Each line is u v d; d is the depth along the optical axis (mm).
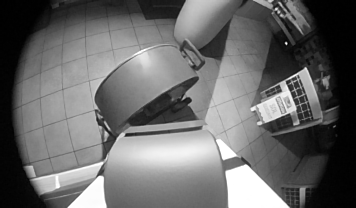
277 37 2863
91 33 1372
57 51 1175
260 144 1696
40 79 1036
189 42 746
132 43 1503
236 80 1849
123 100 632
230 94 1738
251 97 1863
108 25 1472
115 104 648
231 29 2221
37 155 848
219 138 1513
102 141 1139
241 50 2112
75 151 1024
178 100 1353
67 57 1207
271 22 2829
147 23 1656
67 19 1304
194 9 1173
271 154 1728
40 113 968
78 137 1069
